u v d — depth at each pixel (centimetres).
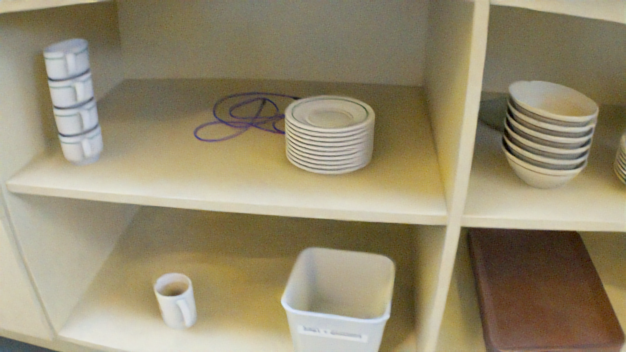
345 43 119.3
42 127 93.2
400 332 104.0
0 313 96.5
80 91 78.0
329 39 119.3
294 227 137.6
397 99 114.0
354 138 81.2
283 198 78.1
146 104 112.6
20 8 63.8
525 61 115.5
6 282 90.6
